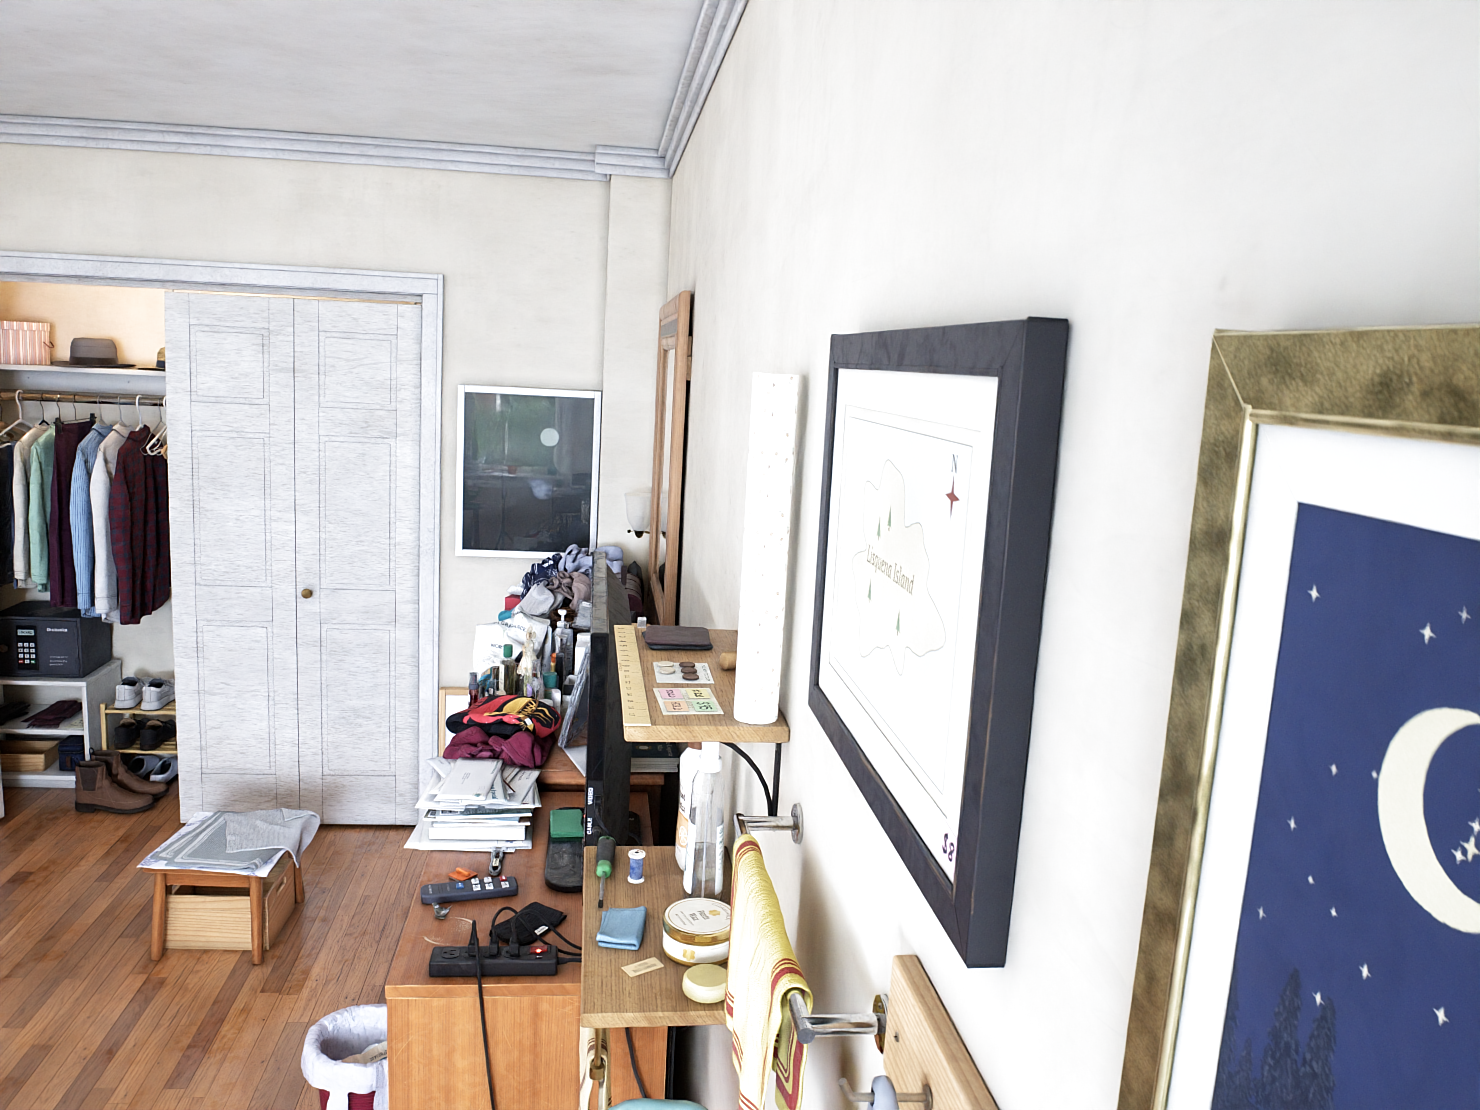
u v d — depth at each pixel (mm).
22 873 3632
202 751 4043
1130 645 472
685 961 1388
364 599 4023
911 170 833
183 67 2808
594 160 3791
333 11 2278
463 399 3863
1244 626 353
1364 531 300
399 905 3604
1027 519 553
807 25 1288
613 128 3344
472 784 2381
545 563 3756
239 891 3509
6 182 3587
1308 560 324
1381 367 288
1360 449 300
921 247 801
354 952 3304
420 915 1979
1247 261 394
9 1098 2549
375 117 3346
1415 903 276
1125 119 490
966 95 710
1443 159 300
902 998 724
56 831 3959
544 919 1840
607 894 1568
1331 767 311
